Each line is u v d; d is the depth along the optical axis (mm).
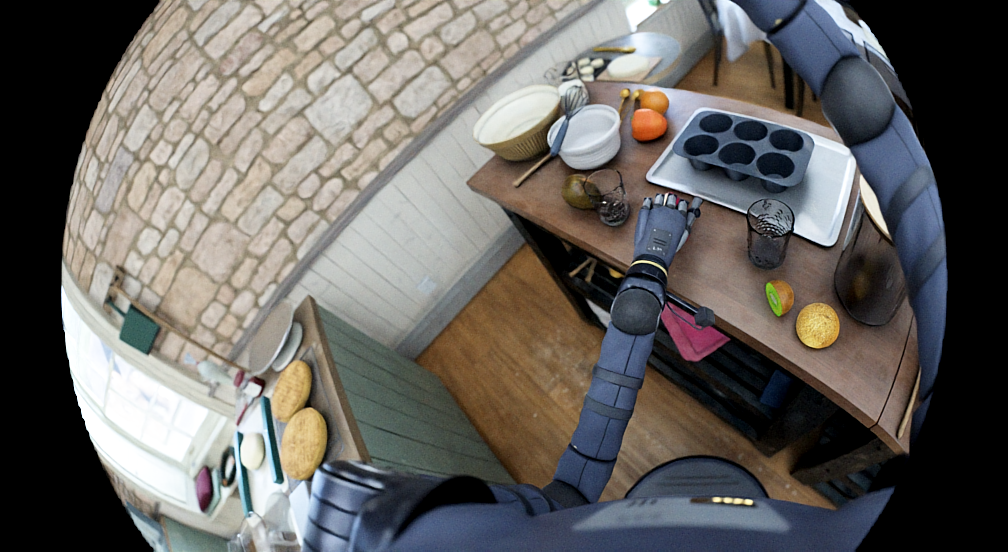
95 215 784
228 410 1536
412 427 1090
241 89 1075
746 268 532
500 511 191
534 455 1475
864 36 747
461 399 1831
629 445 1304
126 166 848
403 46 1377
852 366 354
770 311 474
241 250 1361
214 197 1196
